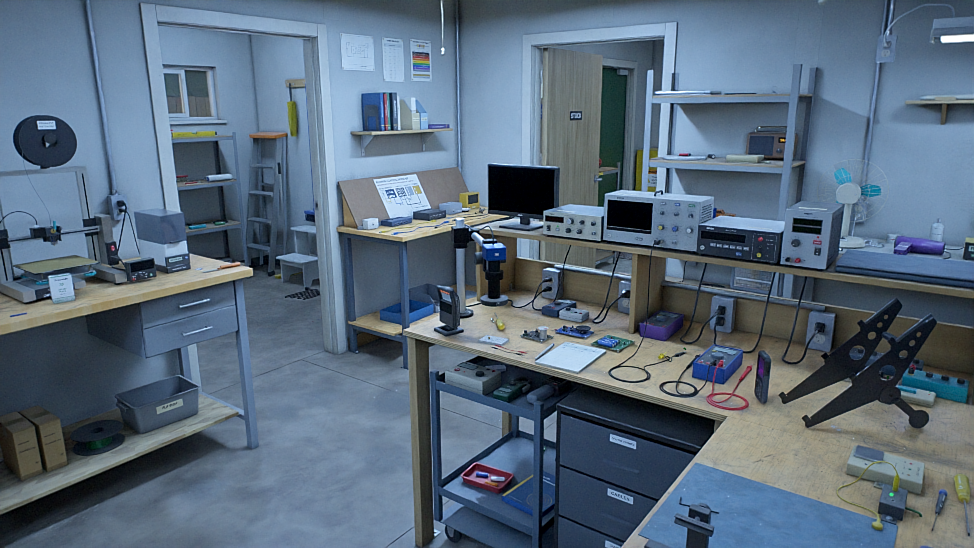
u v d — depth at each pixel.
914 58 3.255
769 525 1.179
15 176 2.755
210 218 6.313
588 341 2.116
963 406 1.641
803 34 3.526
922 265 1.726
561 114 4.903
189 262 2.942
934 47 3.199
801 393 1.653
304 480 2.884
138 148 3.144
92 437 2.776
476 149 5.000
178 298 2.746
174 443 3.213
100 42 2.946
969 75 3.140
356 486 2.835
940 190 3.298
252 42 6.380
